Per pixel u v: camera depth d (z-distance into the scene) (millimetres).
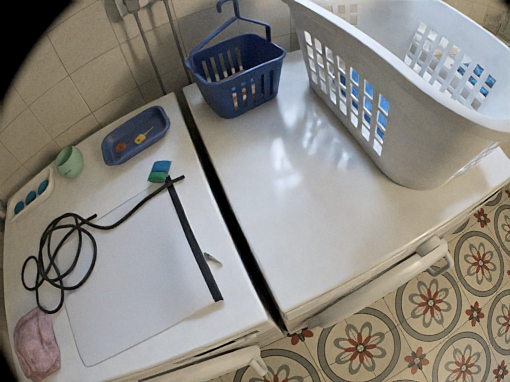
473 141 265
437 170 360
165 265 400
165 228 427
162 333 365
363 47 263
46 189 446
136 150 477
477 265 1251
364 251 413
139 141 508
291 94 554
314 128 512
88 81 496
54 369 314
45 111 470
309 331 1161
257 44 509
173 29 463
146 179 475
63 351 340
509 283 1195
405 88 242
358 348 1123
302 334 1157
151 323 370
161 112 515
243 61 551
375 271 477
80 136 613
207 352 403
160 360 349
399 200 447
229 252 416
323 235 424
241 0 521
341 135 504
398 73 239
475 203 454
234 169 476
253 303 385
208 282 386
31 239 430
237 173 473
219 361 562
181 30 526
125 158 473
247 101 505
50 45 338
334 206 444
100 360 340
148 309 378
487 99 409
